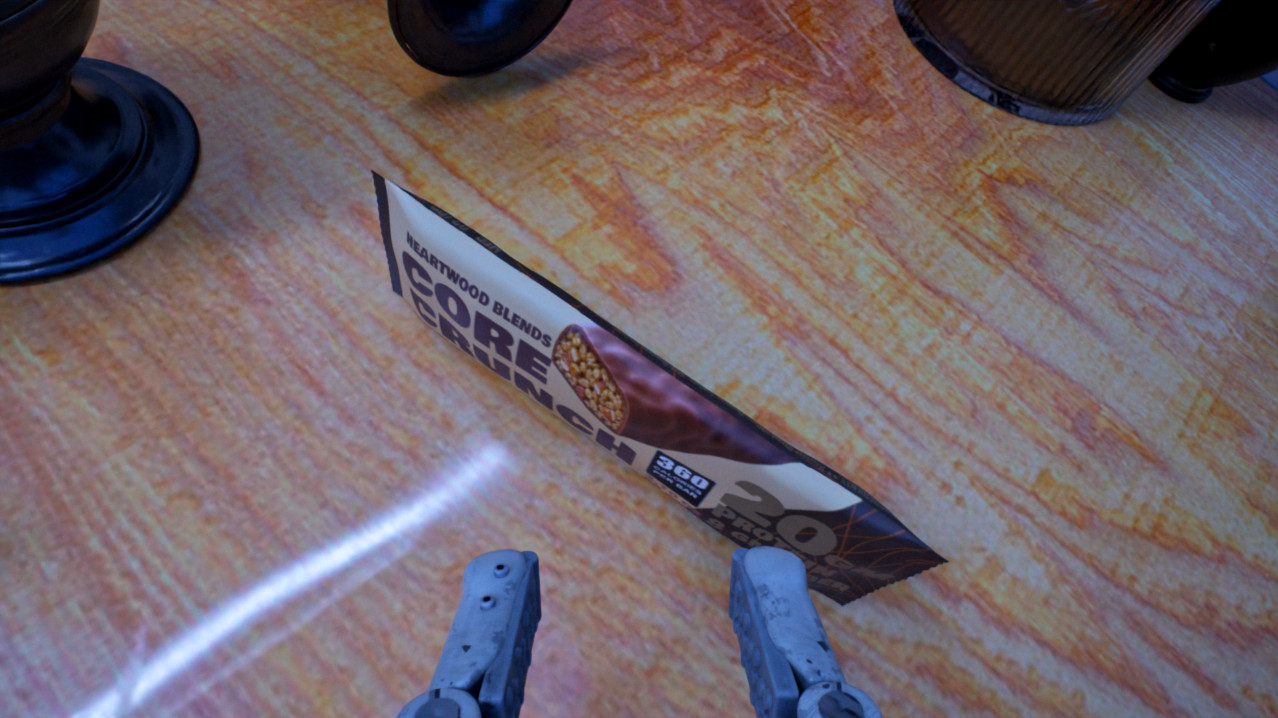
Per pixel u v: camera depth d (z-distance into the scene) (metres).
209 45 0.291
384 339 0.244
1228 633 0.257
